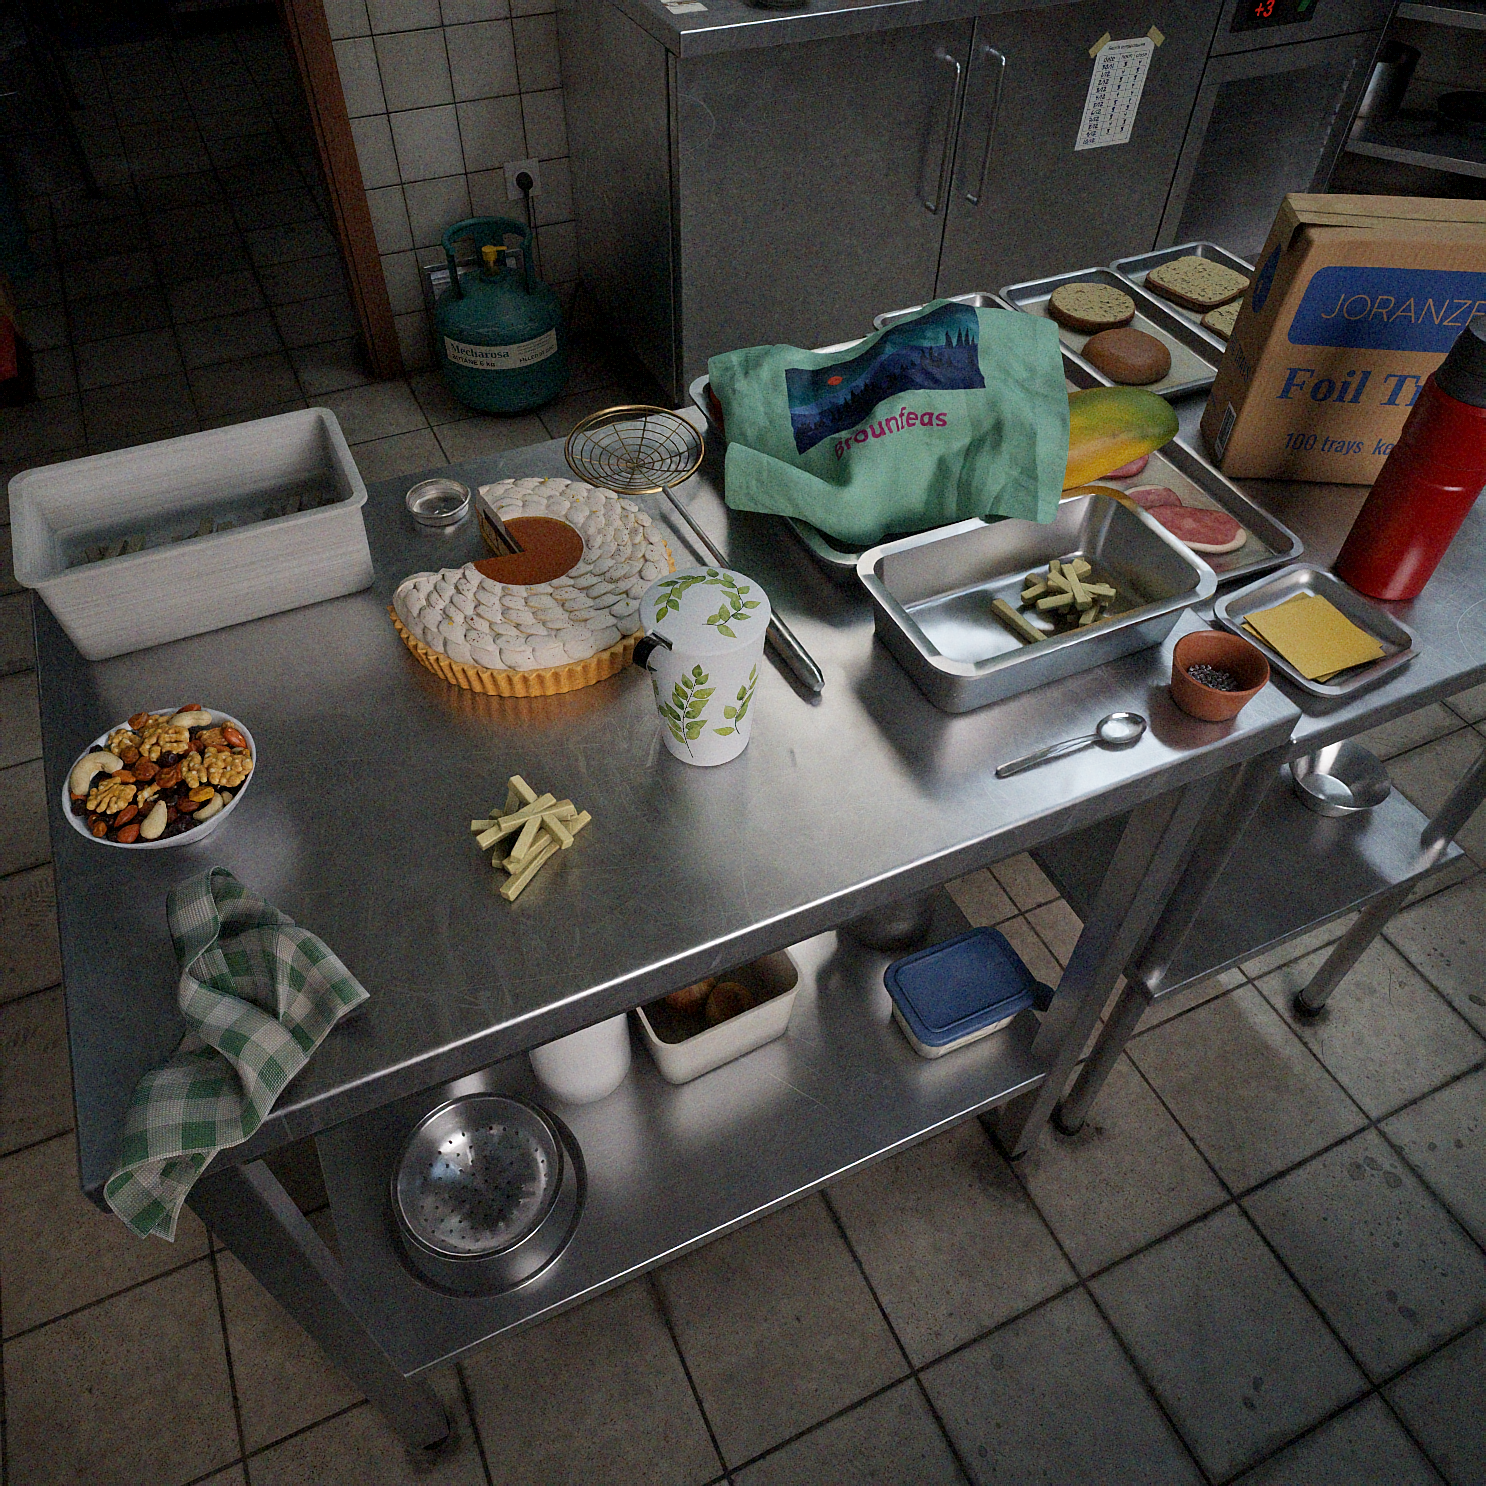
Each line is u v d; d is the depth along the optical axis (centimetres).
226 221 348.0
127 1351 139.8
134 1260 146.9
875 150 230.9
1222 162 272.4
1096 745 87.3
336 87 240.9
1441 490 96.0
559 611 88.8
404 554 101.5
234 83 425.3
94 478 94.9
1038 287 141.3
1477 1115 162.2
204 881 72.2
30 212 350.5
